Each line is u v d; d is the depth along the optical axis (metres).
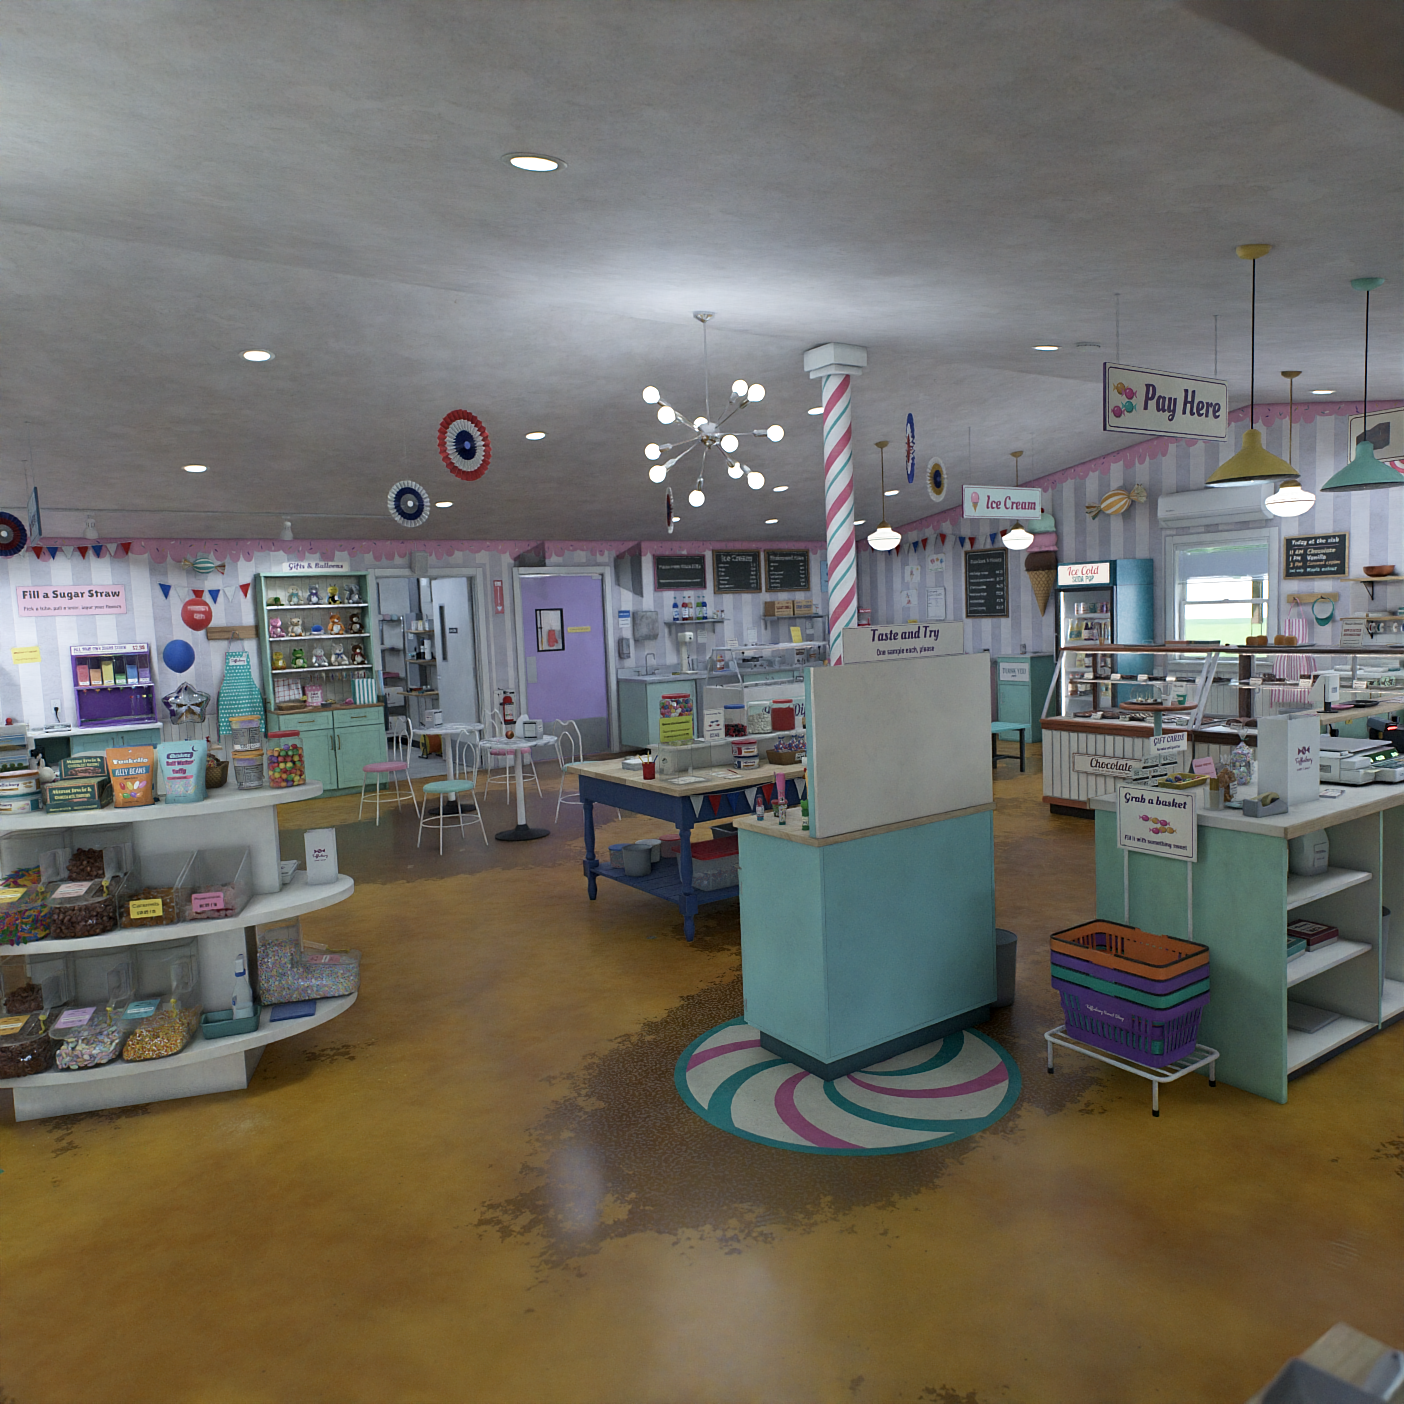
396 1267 2.761
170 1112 3.704
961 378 8.073
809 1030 3.728
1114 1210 2.880
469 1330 2.507
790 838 3.704
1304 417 9.663
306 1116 3.622
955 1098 3.546
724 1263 2.714
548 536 11.706
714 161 2.973
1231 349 6.335
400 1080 3.867
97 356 5.762
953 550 13.192
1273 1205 2.881
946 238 3.774
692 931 5.309
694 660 12.851
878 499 12.060
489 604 11.529
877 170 2.984
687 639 12.620
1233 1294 2.529
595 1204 3.006
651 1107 3.571
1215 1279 2.585
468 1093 3.737
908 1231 2.818
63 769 3.856
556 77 2.394
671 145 2.847
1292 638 6.793
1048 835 7.330
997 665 12.768
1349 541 9.439
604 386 7.211
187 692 9.683
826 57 2.204
